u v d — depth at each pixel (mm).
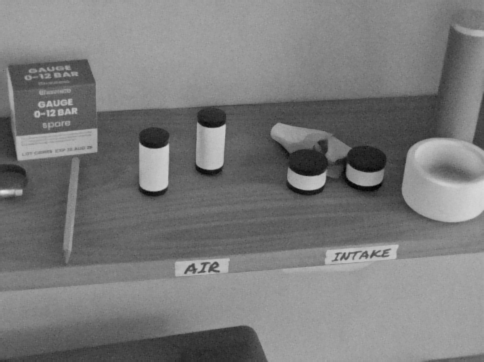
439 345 1491
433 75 1235
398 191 1084
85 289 1311
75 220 1012
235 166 1102
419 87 1241
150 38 1137
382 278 1398
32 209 1022
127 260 969
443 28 1203
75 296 1314
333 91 1221
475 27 1035
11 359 1201
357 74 1214
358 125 1181
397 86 1234
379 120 1193
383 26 1186
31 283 957
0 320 1311
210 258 982
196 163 1089
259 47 1170
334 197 1069
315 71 1201
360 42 1191
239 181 1081
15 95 1044
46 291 1300
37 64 1084
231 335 1252
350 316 1425
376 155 1080
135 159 1101
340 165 1114
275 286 1369
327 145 1119
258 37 1162
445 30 1205
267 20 1153
